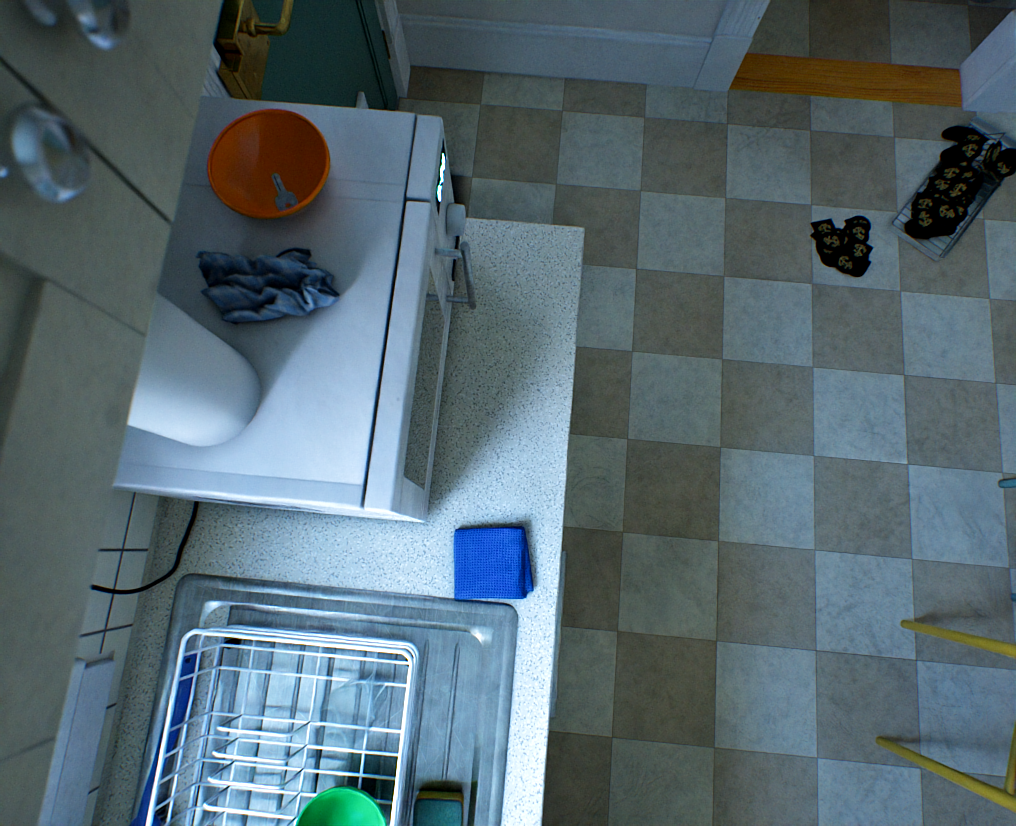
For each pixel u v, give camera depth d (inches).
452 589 32.06
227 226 24.43
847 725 63.97
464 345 34.80
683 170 77.21
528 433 33.75
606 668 65.13
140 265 11.96
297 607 31.79
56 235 9.78
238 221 24.47
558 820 62.17
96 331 10.91
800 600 66.54
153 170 12.09
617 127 78.47
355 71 61.93
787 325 72.98
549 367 34.53
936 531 68.04
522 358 34.64
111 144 10.84
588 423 70.56
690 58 75.18
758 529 68.10
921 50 80.79
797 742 63.64
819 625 66.01
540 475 33.28
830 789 62.74
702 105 79.12
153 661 31.34
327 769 30.45
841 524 68.20
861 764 63.21
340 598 31.86
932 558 67.44
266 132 24.05
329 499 22.21
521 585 31.66
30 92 9.05
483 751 30.38
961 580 66.96
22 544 9.67
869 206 76.17
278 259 22.21
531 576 31.89
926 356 72.18
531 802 30.00
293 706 30.94
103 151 10.66
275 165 24.72
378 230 24.39
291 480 22.35
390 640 30.75
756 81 79.62
